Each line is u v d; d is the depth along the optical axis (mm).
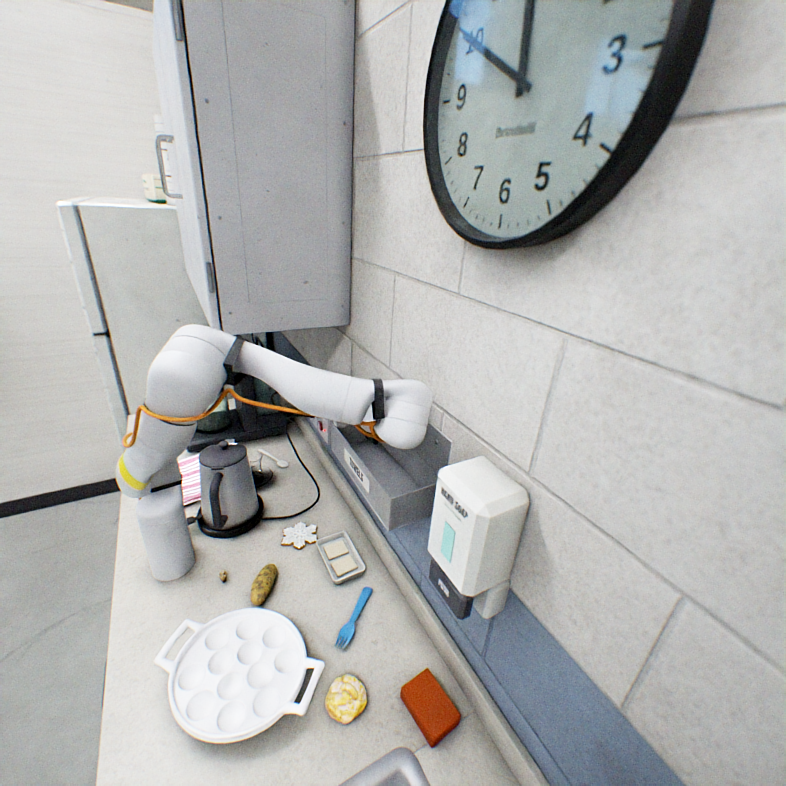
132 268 1449
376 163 774
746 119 294
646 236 367
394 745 678
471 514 513
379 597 928
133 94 1809
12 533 2137
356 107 810
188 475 1260
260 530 1089
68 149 1778
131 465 739
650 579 414
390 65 682
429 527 813
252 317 883
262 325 901
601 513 454
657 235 358
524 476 552
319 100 779
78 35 1659
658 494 394
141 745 656
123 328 1510
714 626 367
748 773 361
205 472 1004
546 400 498
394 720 710
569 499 490
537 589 564
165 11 690
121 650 787
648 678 434
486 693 705
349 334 1027
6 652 1604
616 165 344
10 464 2151
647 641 428
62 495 2331
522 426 541
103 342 1497
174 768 633
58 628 1703
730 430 333
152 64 1800
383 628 862
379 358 895
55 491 2305
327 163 832
